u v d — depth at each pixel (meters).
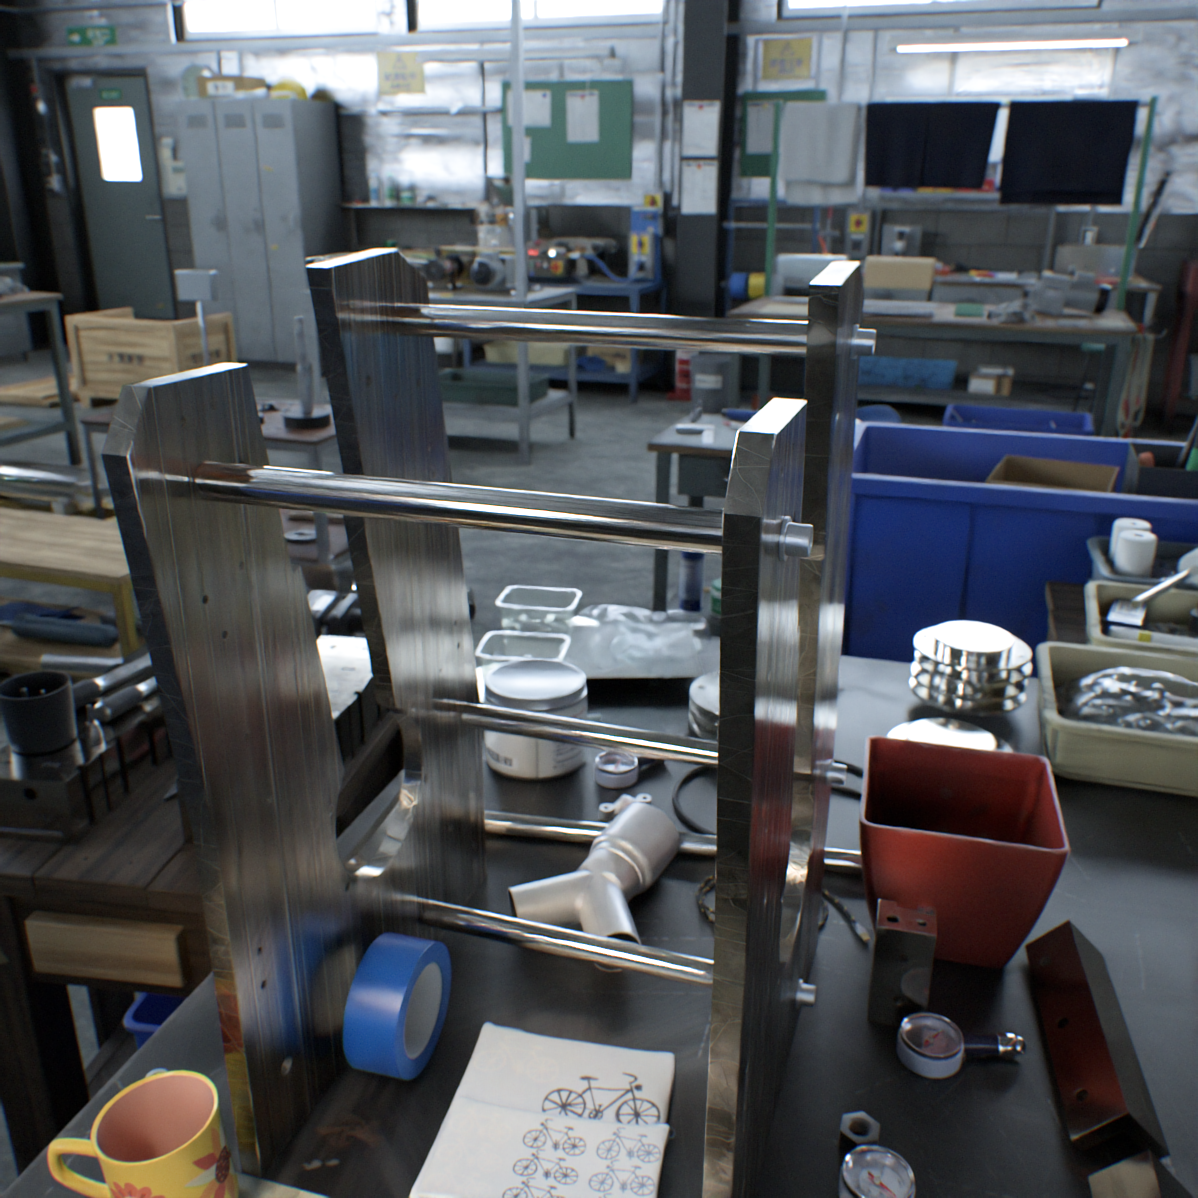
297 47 7.968
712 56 6.760
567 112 7.504
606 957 1.063
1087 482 2.563
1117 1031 1.013
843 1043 1.036
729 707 0.601
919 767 1.242
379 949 0.977
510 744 1.467
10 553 2.999
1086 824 1.389
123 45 8.412
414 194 7.883
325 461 5.701
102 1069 1.607
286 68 8.075
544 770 1.475
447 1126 0.920
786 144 5.336
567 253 7.086
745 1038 0.716
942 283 6.356
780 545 0.607
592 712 1.671
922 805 1.250
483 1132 0.918
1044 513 2.272
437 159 7.928
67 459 5.707
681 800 1.437
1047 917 1.214
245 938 0.831
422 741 1.078
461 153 7.856
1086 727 1.444
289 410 3.994
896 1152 0.920
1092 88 6.493
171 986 1.337
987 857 1.059
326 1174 0.896
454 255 5.899
